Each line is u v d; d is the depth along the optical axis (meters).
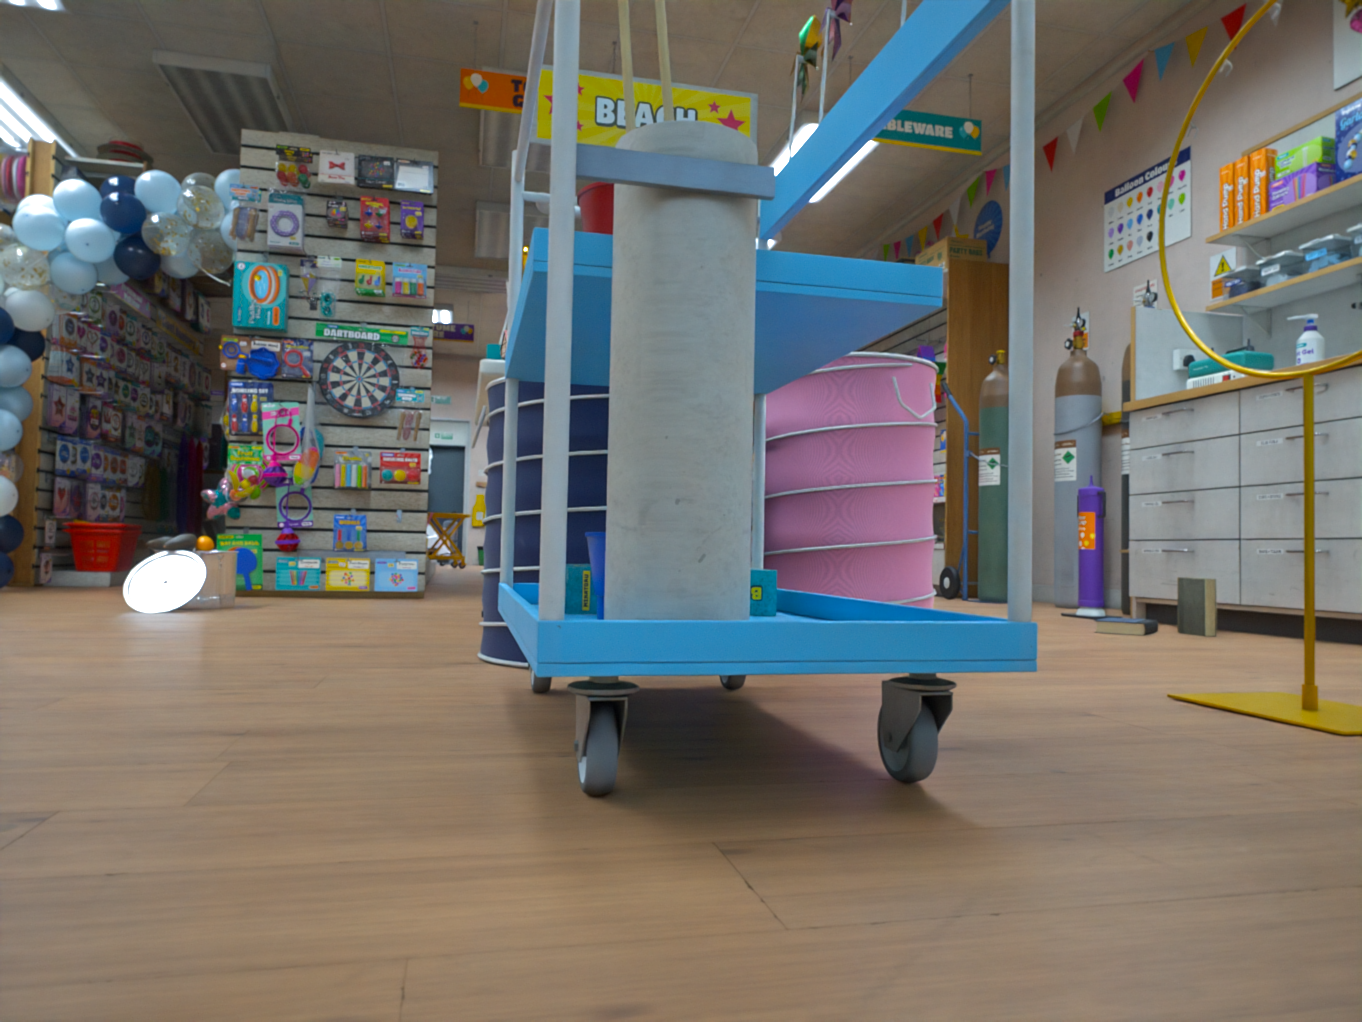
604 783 0.937
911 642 0.915
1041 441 5.587
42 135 6.130
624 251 0.940
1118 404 4.937
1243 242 4.073
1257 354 3.550
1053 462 5.467
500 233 7.858
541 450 1.979
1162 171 4.664
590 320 1.262
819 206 7.299
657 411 0.906
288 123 5.873
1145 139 4.798
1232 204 4.003
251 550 4.264
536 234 1.045
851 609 1.371
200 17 4.845
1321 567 3.060
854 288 1.131
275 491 4.410
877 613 1.286
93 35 5.040
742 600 0.934
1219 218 4.067
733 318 0.926
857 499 2.087
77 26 4.954
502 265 8.994
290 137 4.481
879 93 1.300
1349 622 3.033
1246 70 4.182
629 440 0.921
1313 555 1.592
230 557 3.596
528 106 1.425
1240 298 3.894
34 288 4.366
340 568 4.339
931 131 5.192
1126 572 4.383
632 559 0.911
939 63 1.159
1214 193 4.341
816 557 2.101
